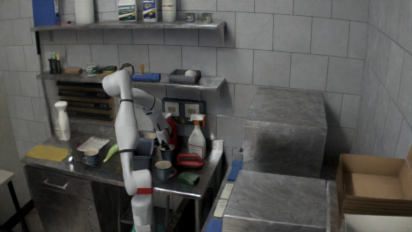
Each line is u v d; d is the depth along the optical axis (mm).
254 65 1892
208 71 1981
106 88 1412
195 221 1801
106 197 2111
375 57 1448
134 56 2076
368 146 1467
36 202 2163
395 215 526
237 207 1122
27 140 2637
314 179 1256
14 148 2684
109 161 2019
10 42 2319
